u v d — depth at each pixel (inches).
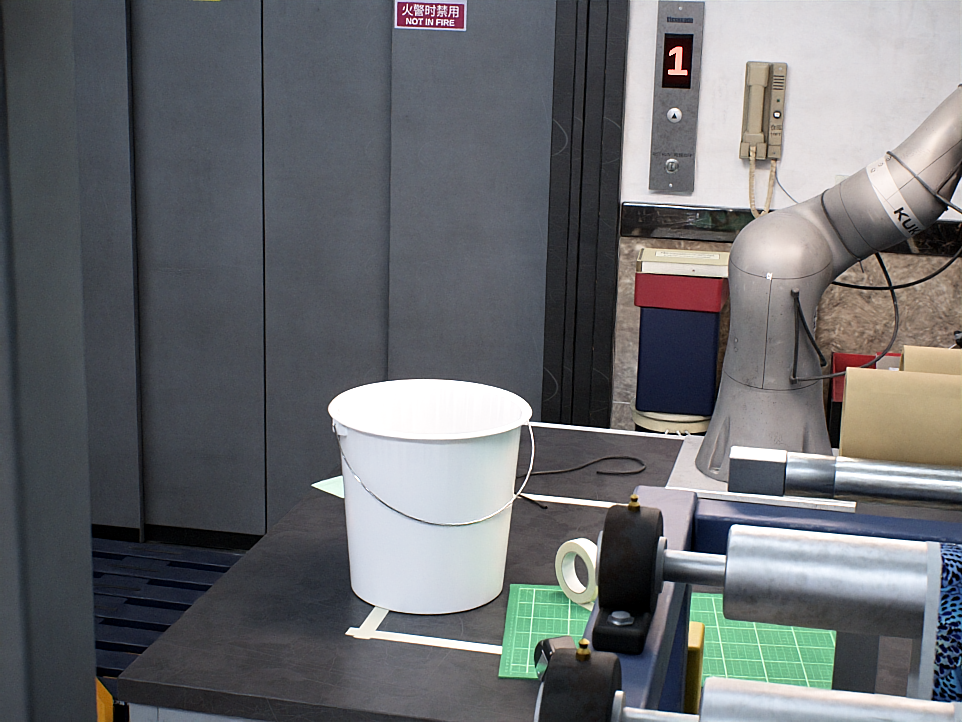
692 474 109.48
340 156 164.07
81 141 167.56
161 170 168.26
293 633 84.32
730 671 81.06
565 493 106.66
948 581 38.37
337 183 164.82
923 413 51.45
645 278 138.95
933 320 143.97
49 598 20.53
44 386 19.95
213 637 83.58
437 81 158.64
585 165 146.57
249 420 173.12
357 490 86.59
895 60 140.05
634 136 146.09
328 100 162.91
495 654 82.51
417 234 162.80
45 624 20.48
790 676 80.69
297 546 96.23
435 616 86.90
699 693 53.67
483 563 87.39
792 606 39.13
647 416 141.85
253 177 166.45
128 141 166.55
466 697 77.77
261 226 167.56
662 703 50.64
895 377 52.44
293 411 171.85
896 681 80.71
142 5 164.38
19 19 18.63
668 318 139.37
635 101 145.32
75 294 20.61
